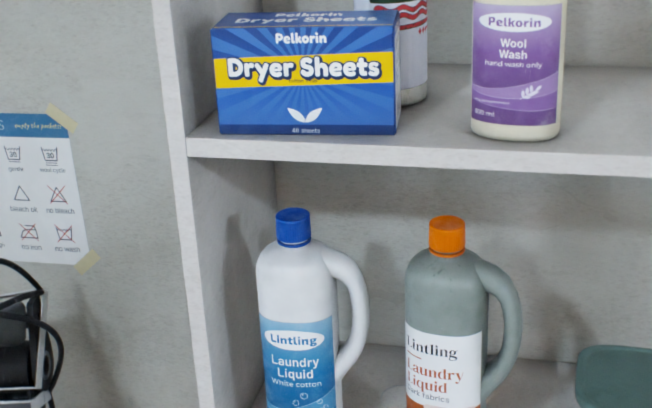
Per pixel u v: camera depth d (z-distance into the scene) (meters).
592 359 0.946
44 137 1.200
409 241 1.122
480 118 0.793
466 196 1.080
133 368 1.314
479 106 0.790
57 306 1.307
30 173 1.227
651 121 0.816
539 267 1.091
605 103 0.868
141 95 1.140
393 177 1.095
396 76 0.816
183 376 1.296
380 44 0.790
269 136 0.836
